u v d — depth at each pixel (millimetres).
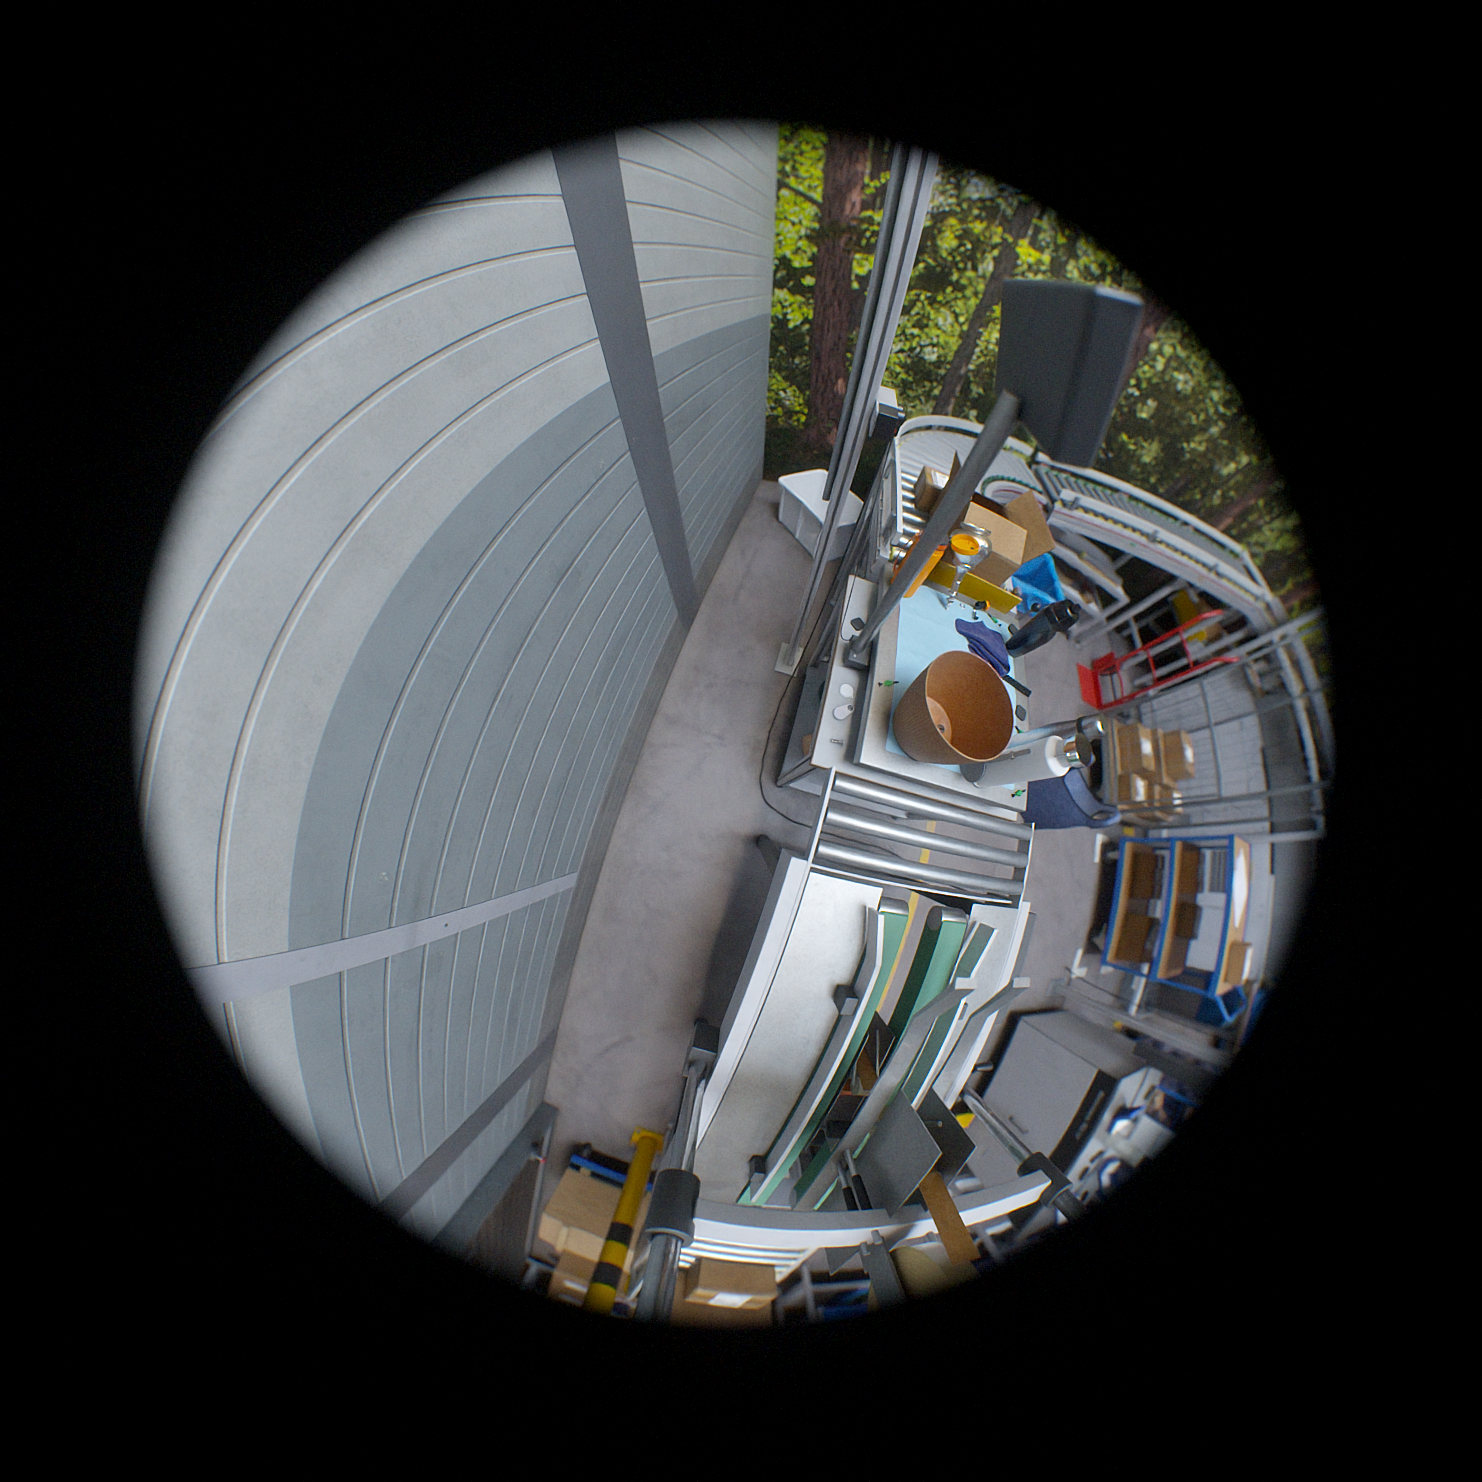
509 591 481
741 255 436
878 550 787
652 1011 1100
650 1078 973
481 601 427
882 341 274
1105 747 1163
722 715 1510
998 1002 279
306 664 169
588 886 1197
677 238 247
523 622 547
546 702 701
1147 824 995
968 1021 300
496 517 384
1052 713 1476
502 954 643
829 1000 463
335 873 218
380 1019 231
